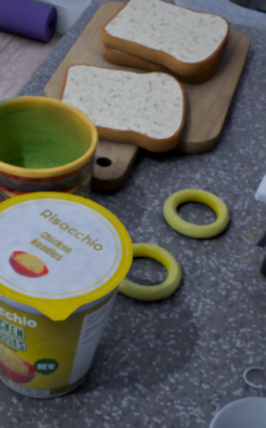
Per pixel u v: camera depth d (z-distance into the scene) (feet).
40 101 1.879
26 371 1.503
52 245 1.427
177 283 1.829
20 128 1.924
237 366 1.704
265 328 1.795
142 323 1.761
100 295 1.349
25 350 1.445
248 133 2.372
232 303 1.840
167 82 2.356
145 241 1.962
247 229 2.043
